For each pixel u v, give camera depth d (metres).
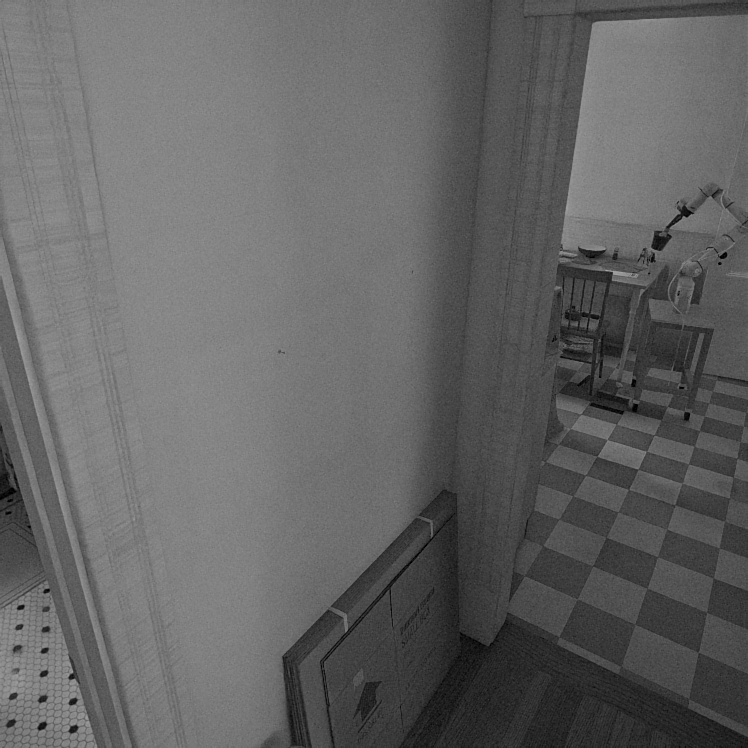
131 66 0.721
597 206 4.681
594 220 4.709
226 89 0.848
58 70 0.634
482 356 1.796
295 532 1.285
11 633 2.185
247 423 1.065
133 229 0.779
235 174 0.901
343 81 1.054
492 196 1.606
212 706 1.188
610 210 4.636
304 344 1.148
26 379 0.713
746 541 2.726
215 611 1.121
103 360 0.771
